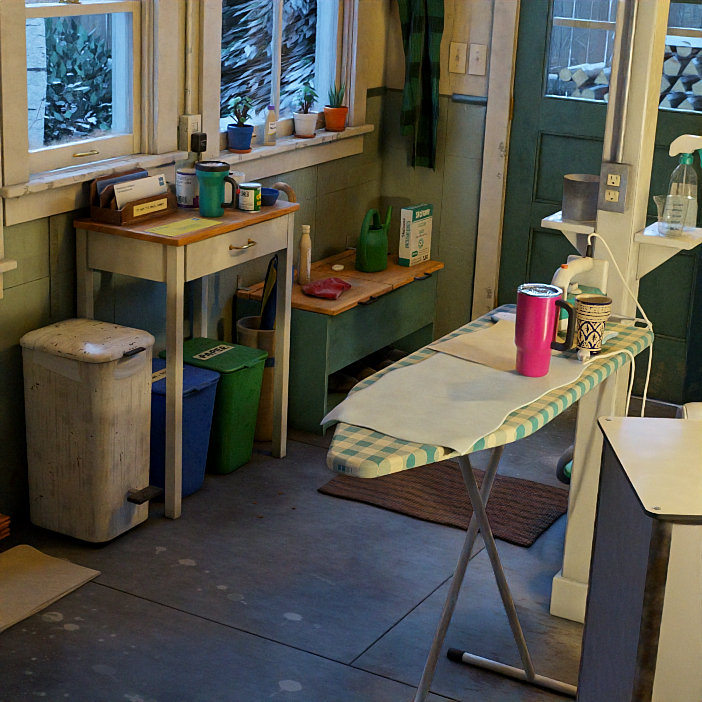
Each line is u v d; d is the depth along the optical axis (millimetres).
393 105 5745
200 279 4746
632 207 3430
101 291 4369
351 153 5559
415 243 5455
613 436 2607
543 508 4456
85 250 4181
